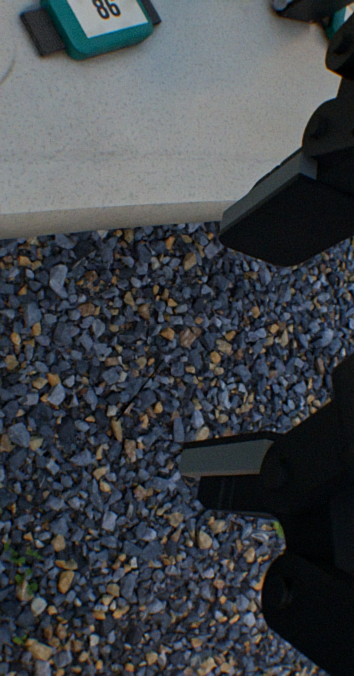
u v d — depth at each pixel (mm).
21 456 1002
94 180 260
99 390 1106
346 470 84
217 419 1257
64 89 256
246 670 1222
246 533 1261
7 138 238
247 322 1330
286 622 85
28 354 1028
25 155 243
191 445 134
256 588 1263
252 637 1252
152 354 1185
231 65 319
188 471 132
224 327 1293
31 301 1054
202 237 1278
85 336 1098
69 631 1014
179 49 298
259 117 326
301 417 1400
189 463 133
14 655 944
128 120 274
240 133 315
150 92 283
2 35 240
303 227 141
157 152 282
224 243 156
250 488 115
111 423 1114
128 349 1149
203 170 297
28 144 243
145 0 283
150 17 283
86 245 1120
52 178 248
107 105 268
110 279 1145
